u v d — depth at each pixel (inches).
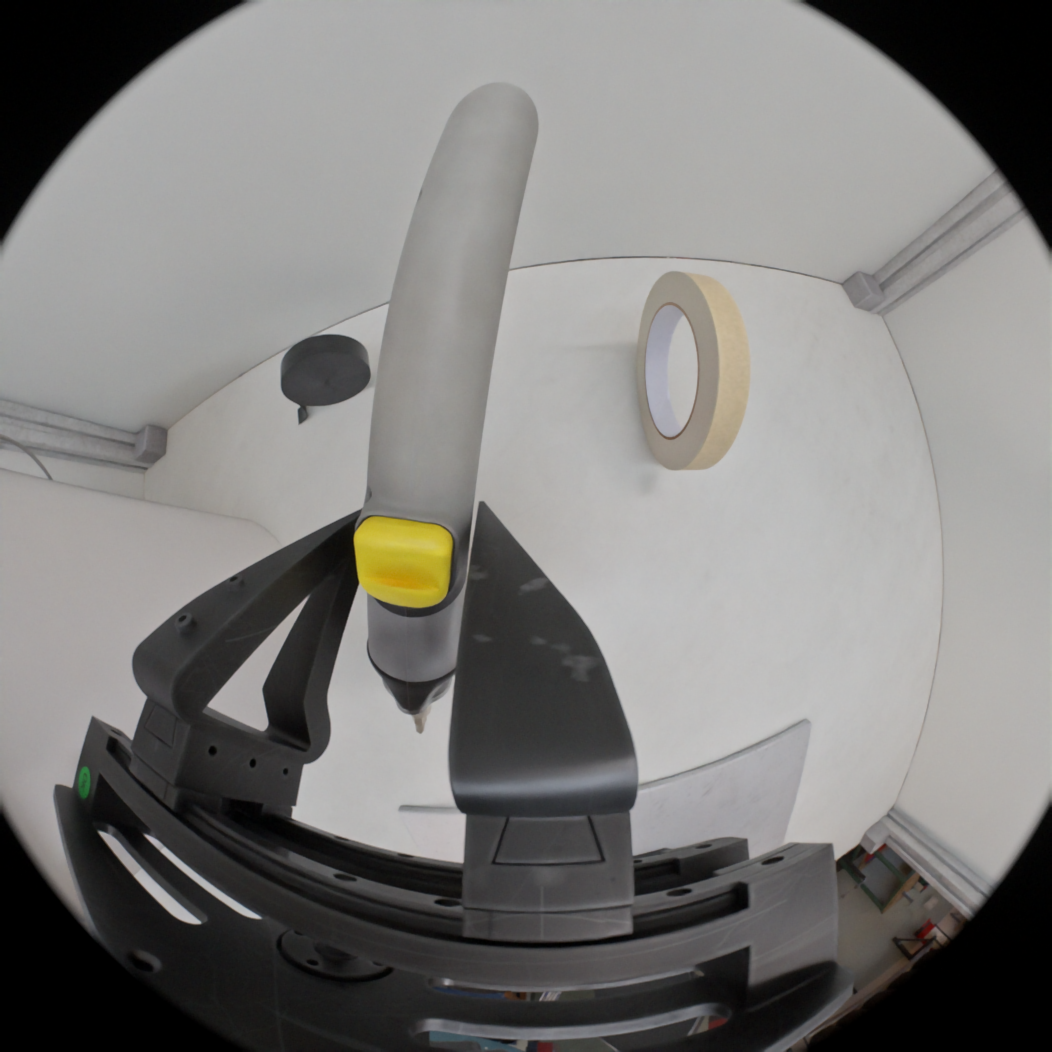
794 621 8.14
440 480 2.78
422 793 8.69
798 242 6.54
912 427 7.79
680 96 2.44
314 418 9.22
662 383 7.76
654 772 8.27
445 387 2.43
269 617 2.13
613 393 8.68
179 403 8.88
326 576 2.93
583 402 8.72
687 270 8.62
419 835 8.28
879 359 7.97
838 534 8.09
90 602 2.07
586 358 8.75
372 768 8.81
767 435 8.36
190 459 9.67
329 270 6.81
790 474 8.28
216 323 6.43
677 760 8.24
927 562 7.58
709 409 4.81
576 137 4.05
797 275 8.32
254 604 1.97
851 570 8.00
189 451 9.69
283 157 2.72
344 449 9.10
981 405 3.93
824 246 6.25
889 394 7.93
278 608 2.24
